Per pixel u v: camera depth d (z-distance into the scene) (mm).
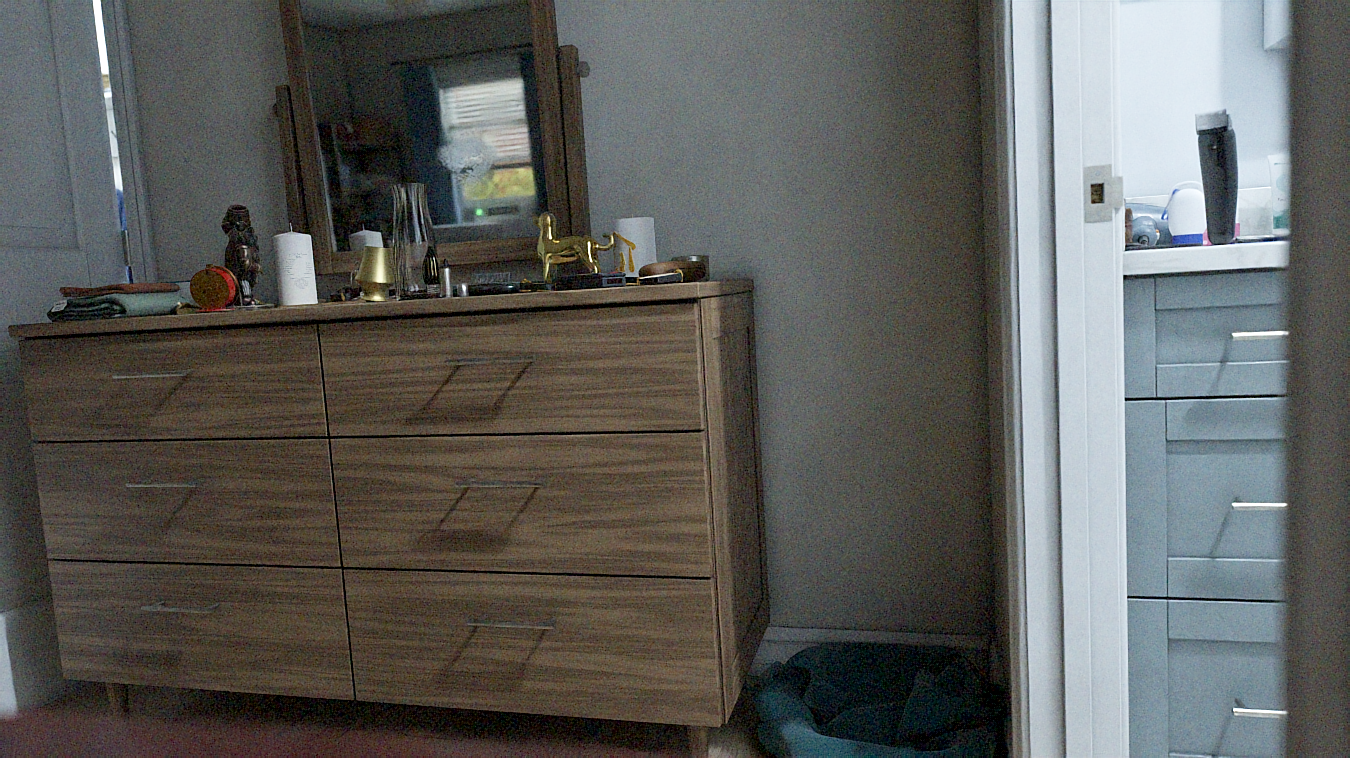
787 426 1879
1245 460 1185
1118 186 1126
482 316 1491
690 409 1414
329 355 1577
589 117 1918
